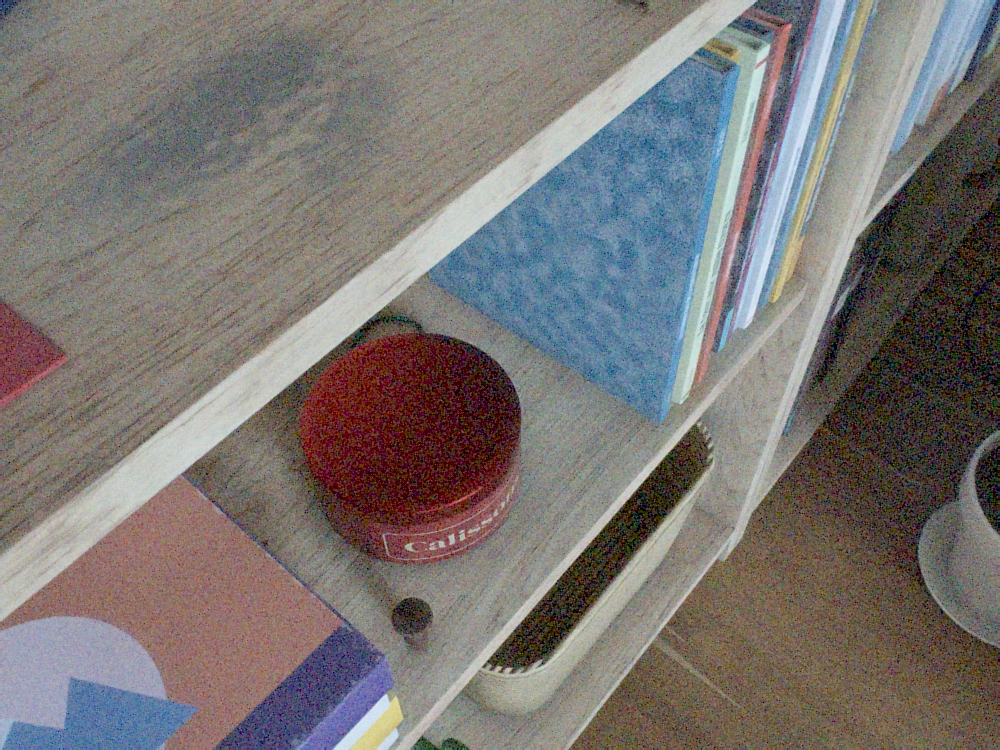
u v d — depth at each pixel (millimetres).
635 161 529
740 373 895
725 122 479
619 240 581
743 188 555
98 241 290
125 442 244
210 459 670
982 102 1185
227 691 436
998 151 1403
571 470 659
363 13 364
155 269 282
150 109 329
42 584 240
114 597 466
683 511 920
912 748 1004
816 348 1020
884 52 602
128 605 463
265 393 272
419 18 361
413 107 328
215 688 437
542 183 596
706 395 697
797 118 581
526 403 695
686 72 467
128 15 366
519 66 341
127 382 256
